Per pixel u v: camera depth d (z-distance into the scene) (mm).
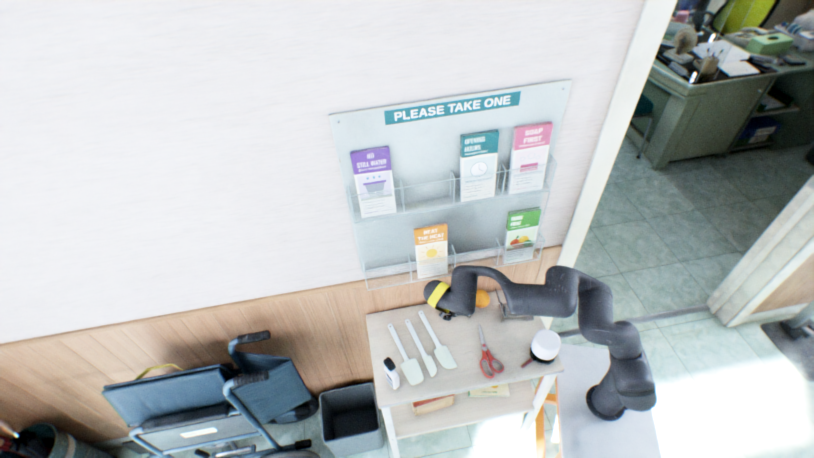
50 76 831
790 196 2999
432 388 1401
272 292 1443
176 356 1609
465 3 867
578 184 1318
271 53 872
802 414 2016
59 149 943
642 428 1395
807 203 1783
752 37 2945
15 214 1044
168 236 1181
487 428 2059
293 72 909
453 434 2050
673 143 3102
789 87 3123
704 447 1945
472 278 1177
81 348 1469
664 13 943
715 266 2629
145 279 1289
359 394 2032
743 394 2095
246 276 1360
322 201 1186
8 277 1188
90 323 1394
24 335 1380
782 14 4143
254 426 1587
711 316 2396
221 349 1628
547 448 1983
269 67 892
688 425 2013
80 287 1266
